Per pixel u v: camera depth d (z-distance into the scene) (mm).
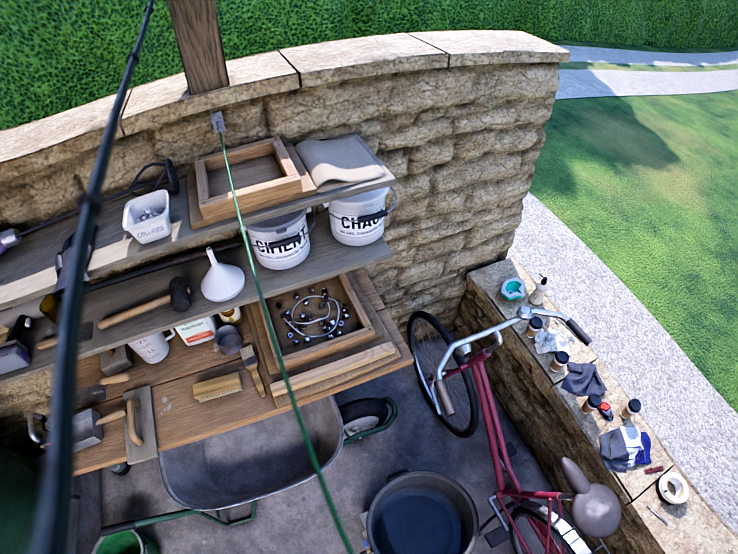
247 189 891
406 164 1383
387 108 1185
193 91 908
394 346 1364
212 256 1042
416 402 2168
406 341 2334
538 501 1753
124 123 856
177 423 1172
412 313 2144
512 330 1794
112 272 1159
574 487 983
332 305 1447
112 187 973
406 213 1564
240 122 1030
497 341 1251
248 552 1598
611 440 1367
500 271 2033
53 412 108
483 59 1160
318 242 1256
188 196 950
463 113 1315
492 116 1369
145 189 1034
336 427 1542
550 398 1641
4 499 1136
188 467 1499
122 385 1254
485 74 1232
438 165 1495
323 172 976
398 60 1062
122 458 1076
